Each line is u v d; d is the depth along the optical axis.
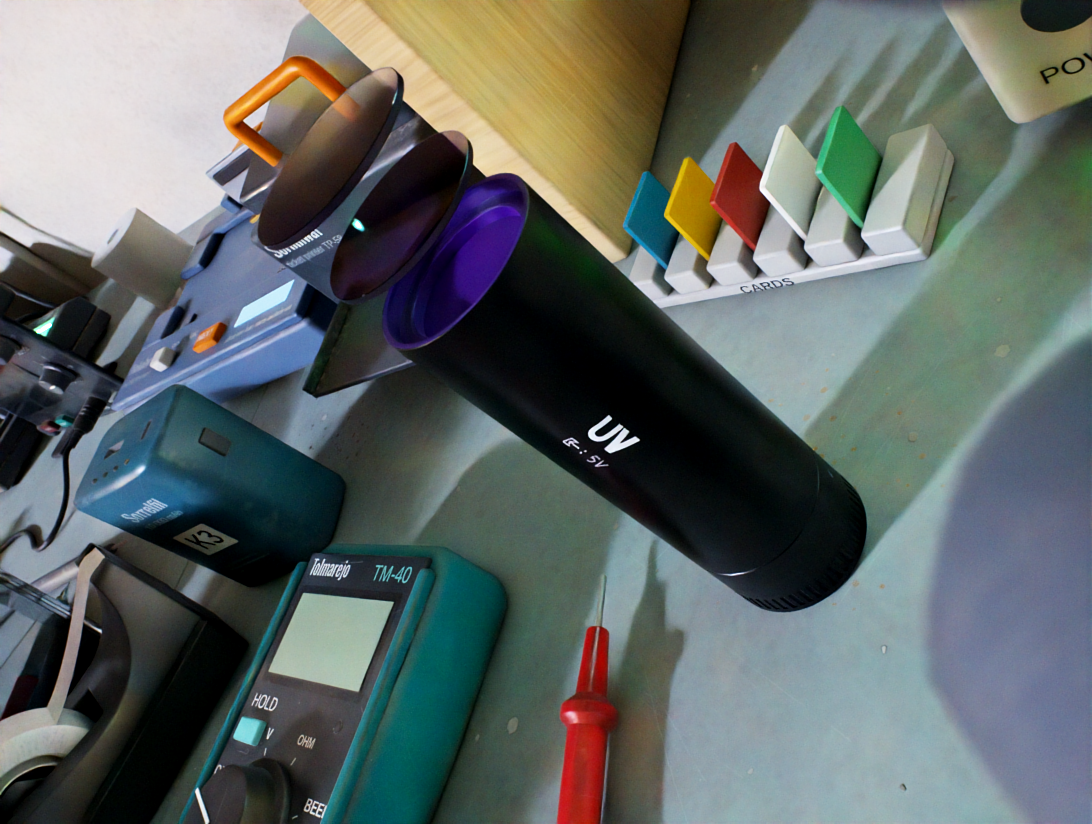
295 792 0.270
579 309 0.168
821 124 0.316
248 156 0.579
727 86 0.367
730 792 0.217
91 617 0.536
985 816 0.181
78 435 0.667
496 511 0.330
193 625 0.382
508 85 0.322
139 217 0.741
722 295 0.303
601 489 0.197
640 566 0.270
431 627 0.276
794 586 0.219
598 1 0.369
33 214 0.952
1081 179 0.237
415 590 0.277
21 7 0.720
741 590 0.225
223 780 0.276
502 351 0.164
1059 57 0.230
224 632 0.391
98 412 0.677
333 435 0.448
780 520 0.207
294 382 0.514
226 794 0.271
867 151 0.263
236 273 0.582
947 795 0.187
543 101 0.333
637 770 0.236
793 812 0.205
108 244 0.745
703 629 0.244
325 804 0.258
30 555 0.671
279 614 0.325
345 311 0.422
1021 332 0.226
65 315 0.841
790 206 0.268
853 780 0.200
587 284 0.169
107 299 0.934
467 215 0.187
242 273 0.573
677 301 0.315
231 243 0.623
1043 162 0.247
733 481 0.197
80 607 0.380
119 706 0.370
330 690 0.283
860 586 0.220
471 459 0.357
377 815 0.261
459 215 0.188
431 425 0.391
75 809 0.362
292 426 0.486
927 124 0.260
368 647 0.281
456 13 0.310
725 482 0.196
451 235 0.187
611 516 0.288
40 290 1.081
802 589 0.220
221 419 0.376
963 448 0.220
